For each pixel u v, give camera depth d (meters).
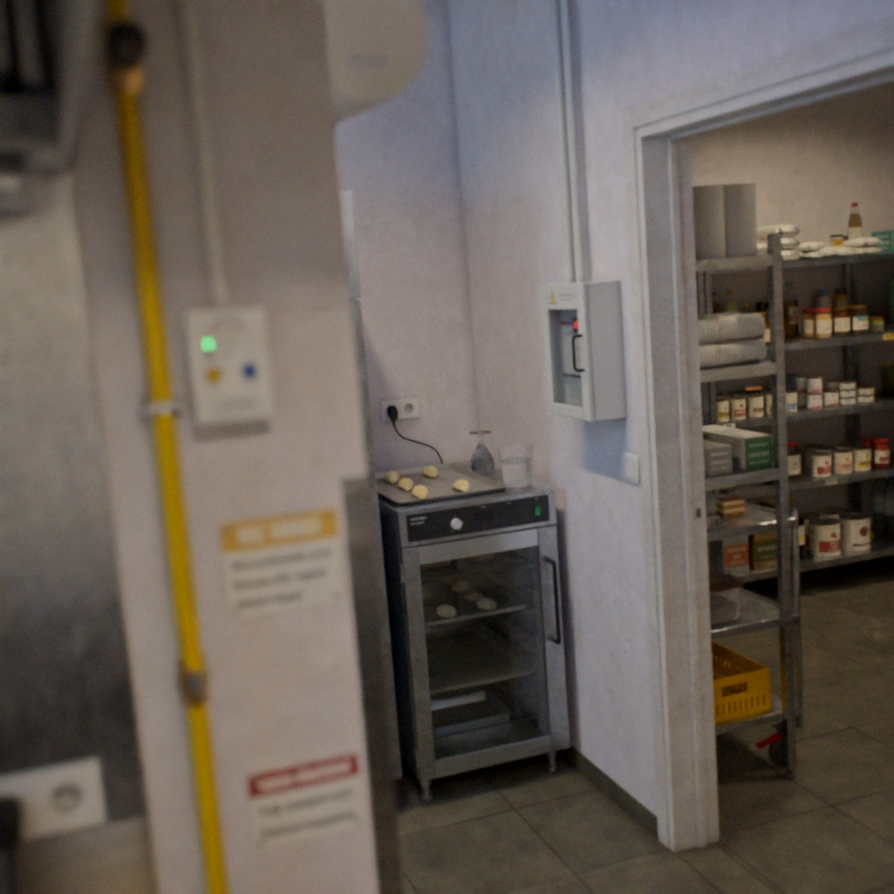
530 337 3.893
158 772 1.415
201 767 1.384
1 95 1.118
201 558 1.401
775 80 2.446
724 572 5.539
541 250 3.721
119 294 1.331
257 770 1.458
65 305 1.309
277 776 1.465
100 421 1.341
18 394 1.303
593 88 3.247
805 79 2.363
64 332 1.312
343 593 1.469
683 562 3.231
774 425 3.590
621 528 3.418
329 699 1.480
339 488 1.450
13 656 1.336
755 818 3.508
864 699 4.364
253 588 1.424
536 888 3.206
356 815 1.509
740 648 5.033
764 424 5.471
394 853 1.536
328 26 1.612
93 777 1.381
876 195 6.083
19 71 1.252
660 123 2.924
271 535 1.424
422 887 3.257
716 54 2.656
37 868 1.375
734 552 5.534
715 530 3.674
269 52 1.356
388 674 3.635
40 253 1.293
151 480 1.369
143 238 1.287
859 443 6.187
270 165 1.372
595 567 3.624
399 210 4.284
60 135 1.073
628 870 3.264
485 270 4.215
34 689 1.349
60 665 1.355
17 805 1.346
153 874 1.424
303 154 1.384
